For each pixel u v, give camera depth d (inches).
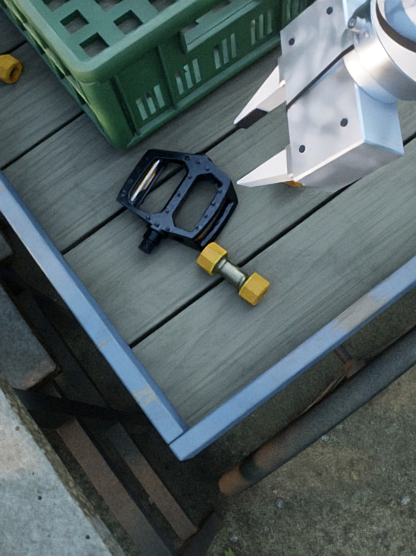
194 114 28.25
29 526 19.93
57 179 27.97
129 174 27.77
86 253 27.05
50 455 21.04
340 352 42.87
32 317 44.55
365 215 26.55
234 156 27.64
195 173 26.55
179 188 26.48
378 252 26.13
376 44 16.29
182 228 27.01
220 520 51.99
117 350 22.92
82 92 24.14
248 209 27.00
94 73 21.77
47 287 58.40
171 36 22.76
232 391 25.19
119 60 22.02
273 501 52.53
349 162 18.16
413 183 26.74
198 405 25.16
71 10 29.55
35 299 45.76
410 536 51.06
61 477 20.48
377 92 17.49
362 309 22.64
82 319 23.29
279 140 27.67
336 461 52.88
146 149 28.00
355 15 16.96
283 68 21.05
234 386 25.24
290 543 51.63
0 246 44.33
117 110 24.56
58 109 28.85
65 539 19.76
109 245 27.06
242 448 53.72
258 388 22.24
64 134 28.49
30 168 28.20
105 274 26.77
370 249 26.18
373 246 26.20
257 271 26.30
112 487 31.47
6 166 28.58
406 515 51.50
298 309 25.80
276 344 25.52
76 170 28.01
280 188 27.13
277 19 26.90
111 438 42.13
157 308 26.25
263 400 22.99
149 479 41.31
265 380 22.29
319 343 22.46
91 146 28.24
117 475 31.88
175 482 53.40
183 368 25.56
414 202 26.53
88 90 22.60
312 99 18.98
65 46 21.85
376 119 17.56
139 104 28.57
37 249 24.08
